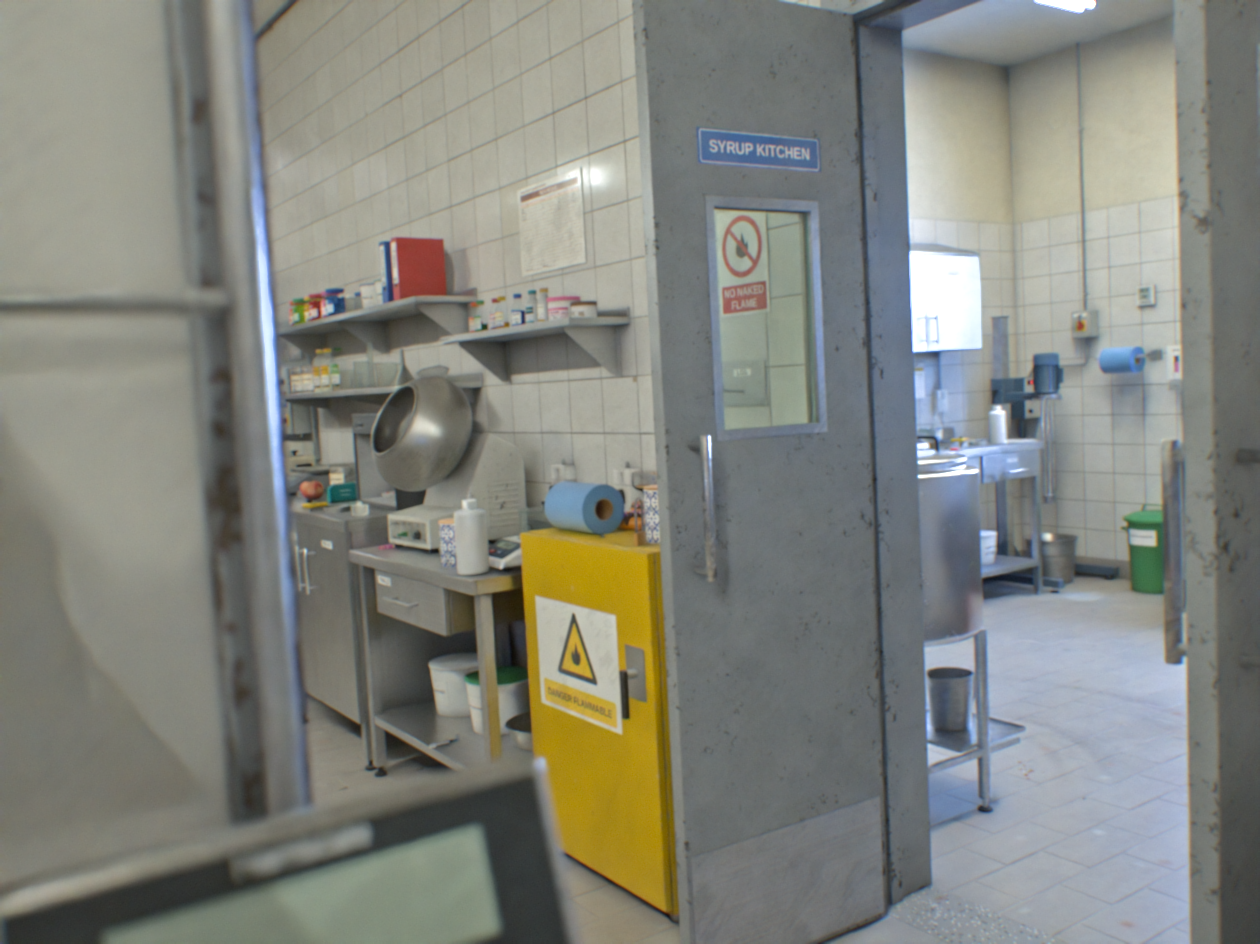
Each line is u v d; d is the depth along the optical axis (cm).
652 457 337.2
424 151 449.8
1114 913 265.6
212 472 57.7
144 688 57.7
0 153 53.3
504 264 402.9
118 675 56.9
